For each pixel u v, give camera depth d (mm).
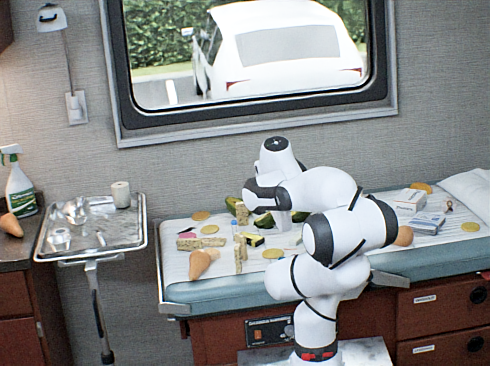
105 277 2951
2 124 2688
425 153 2971
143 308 3021
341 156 2923
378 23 2757
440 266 2342
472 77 2891
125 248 2261
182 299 2250
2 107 2666
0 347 2482
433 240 2427
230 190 2904
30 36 2598
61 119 2716
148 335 3066
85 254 2226
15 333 2472
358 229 1621
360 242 1626
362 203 1670
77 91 2681
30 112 2690
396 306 2408
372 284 2338
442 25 2803
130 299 2999
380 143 2929
